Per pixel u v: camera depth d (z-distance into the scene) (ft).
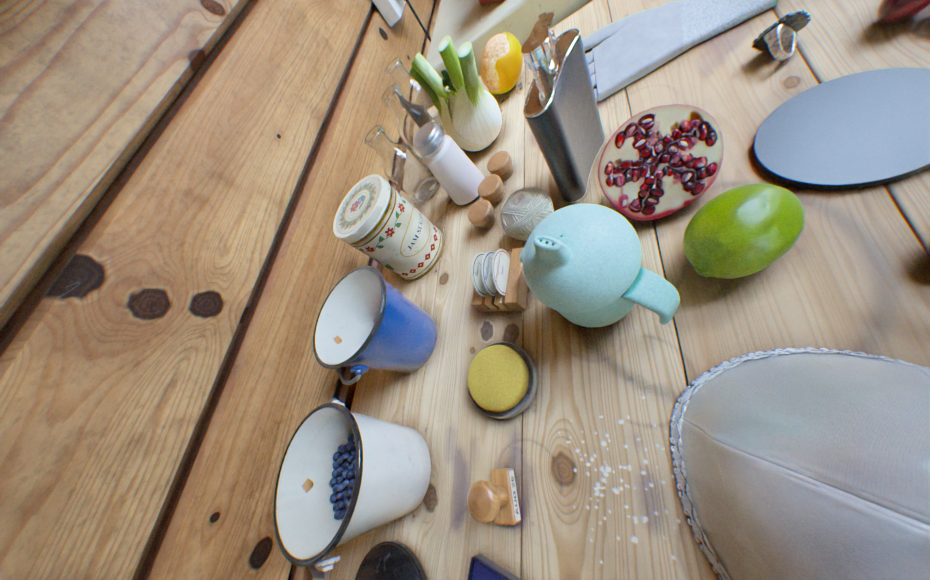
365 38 1.903
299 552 0.746
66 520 0.715
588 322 0.772
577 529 0.706
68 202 0.791
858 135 0.672
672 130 0.760
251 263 1.137
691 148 0.757
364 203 1.156
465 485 0.898
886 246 0.598
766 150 0.765
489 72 1.451
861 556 0.363
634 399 0.740
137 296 0.871
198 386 0.954
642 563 0.622
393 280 1.517
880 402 0.417
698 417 0.621
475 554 0.810
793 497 0.422
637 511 0.658
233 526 0.973
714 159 0.752
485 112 1.307
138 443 0.829
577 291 0.620
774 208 0.583
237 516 0.986
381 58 1.978
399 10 2.052
